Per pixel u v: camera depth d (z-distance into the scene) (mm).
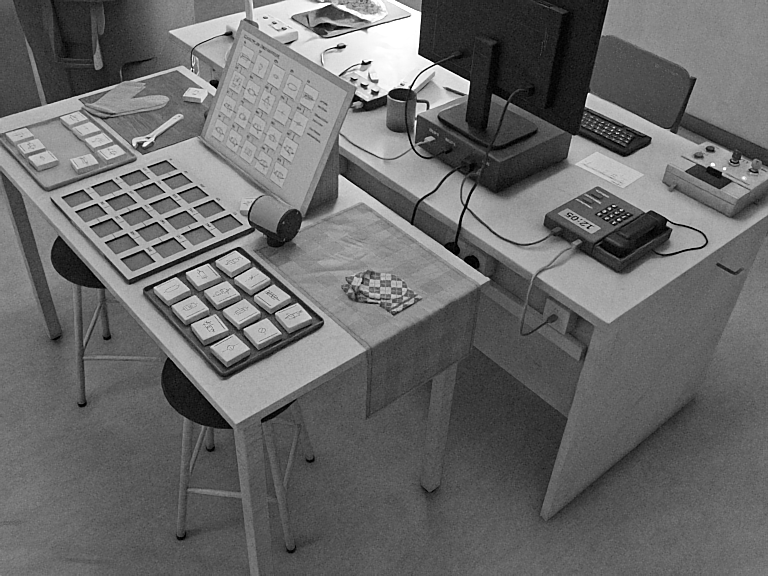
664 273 1802
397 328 1625
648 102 2608
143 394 2472
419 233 1878
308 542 2110
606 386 1929
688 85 2483
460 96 2408
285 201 1932
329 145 1838
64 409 2415
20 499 2172
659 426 2452
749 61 3531
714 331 2304
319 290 1708
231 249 1781
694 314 2093
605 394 1955
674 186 2050
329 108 1838
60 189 1954
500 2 1857
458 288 1728
